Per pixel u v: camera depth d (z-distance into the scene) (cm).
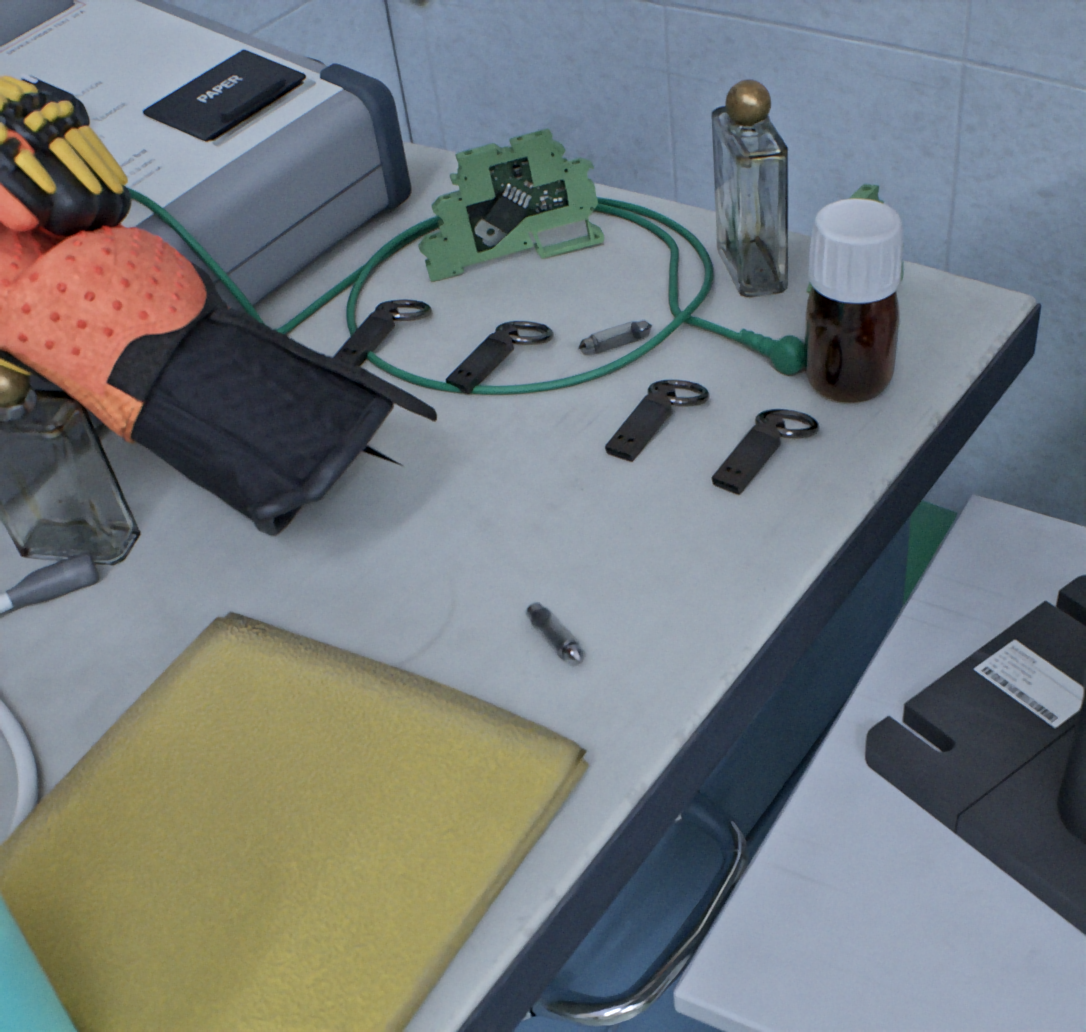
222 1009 39.7
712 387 56.8
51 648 50.8
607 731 46.3
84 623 51.4
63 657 50.5
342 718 45.5
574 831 44.0
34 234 47.2
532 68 115.2
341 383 49.1
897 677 52.7
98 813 44.0
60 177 43.9
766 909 47.1
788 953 46.1
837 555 50.9
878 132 103.0
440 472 54.8
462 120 123.4
